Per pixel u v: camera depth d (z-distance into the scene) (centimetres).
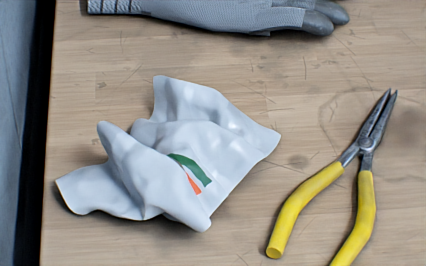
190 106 74.8
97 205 68.6
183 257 67.4
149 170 67.2
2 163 73.1
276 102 78.7
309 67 81.8
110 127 69.2
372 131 74.9
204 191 68.8
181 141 70.8
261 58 82.7
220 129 72.0
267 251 66.9
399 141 75.5
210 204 68.9
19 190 81.1
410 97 79.2
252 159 71.2
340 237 68.7
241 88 79.9
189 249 67.9
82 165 73.7
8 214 74.5
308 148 75.0
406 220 69.7
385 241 68.4
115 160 69.3
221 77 80.9
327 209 70.5
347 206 70.7
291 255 67.5
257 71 81.5
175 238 68.6
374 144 73.9
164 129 72.6
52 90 79.8
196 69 81.6
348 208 70.6
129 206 68.5
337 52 83.3
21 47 87.1
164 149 70.7
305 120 77.2
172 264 66.9
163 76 74.9
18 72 84.4
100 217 70.0
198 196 68.9
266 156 72.1
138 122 74.9
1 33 75.9
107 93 79.5
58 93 79.5
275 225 68.2
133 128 74.8
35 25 98.2
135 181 67.2
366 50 83.5
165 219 69.9
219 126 72.3
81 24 86.1
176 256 67.4
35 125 94.3
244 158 71.2
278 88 79.9
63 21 86.4
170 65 82.0
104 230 69.1
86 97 79.2
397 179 72.6
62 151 74.7
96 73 81.3
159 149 71.1
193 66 81.9
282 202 71.0
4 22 77.7
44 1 107.5
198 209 66.5
